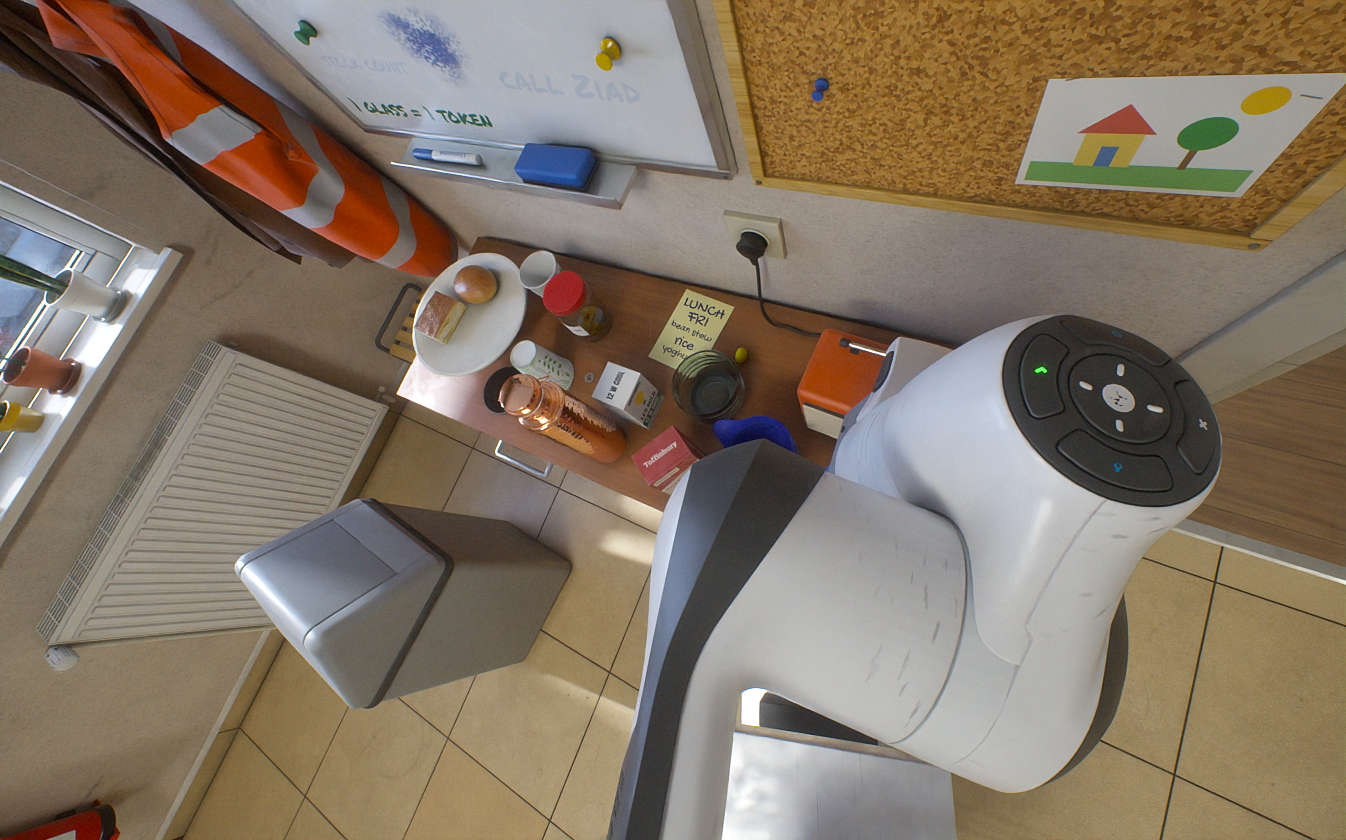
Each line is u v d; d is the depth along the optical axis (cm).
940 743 17.5
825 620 17.4
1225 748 113.4
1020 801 121.5
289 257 144.6
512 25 51.4
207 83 76.6
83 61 90.8
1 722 139.9
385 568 112.6
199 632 169.5
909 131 44.2
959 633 17.0
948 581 17.7
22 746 145.3
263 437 165.2
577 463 90.0
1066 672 16.3
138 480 142.8
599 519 177.7
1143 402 15.9
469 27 54.1
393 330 208.5
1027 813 120.5
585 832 149.5
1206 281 48.4
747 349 86.1
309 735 188.8
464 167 75.2
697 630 17.5
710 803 15.5
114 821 159.3
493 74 59.8
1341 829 104.7
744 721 132.7
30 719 145.0
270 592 104.1
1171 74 32.5
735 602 17.7
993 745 16.9
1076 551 15.7
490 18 51.7
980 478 17.7
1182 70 32.0
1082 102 36.2
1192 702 117.2
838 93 43.4
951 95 39.6
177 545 152.8
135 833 178.7
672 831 15.0
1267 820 108.3
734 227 70.5
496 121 68.8
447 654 131.8
